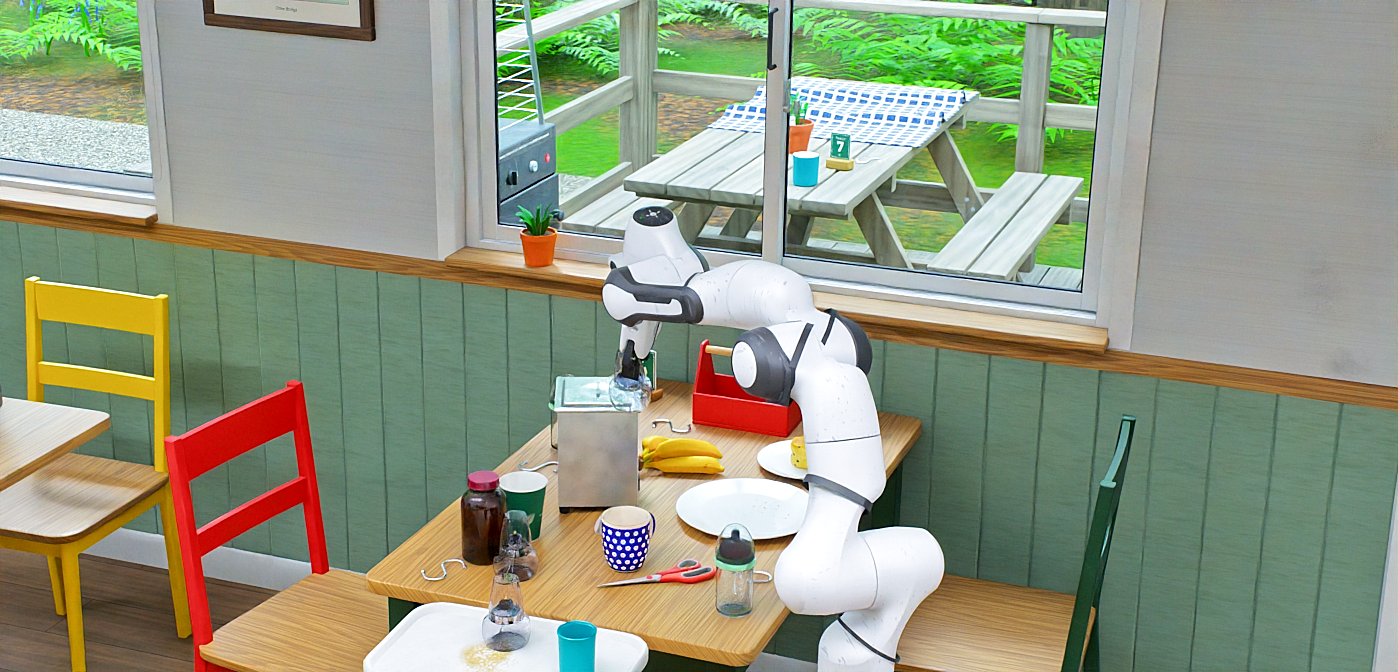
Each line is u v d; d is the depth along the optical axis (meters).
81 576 5.059
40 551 4.304
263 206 4.643
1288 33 3.651
